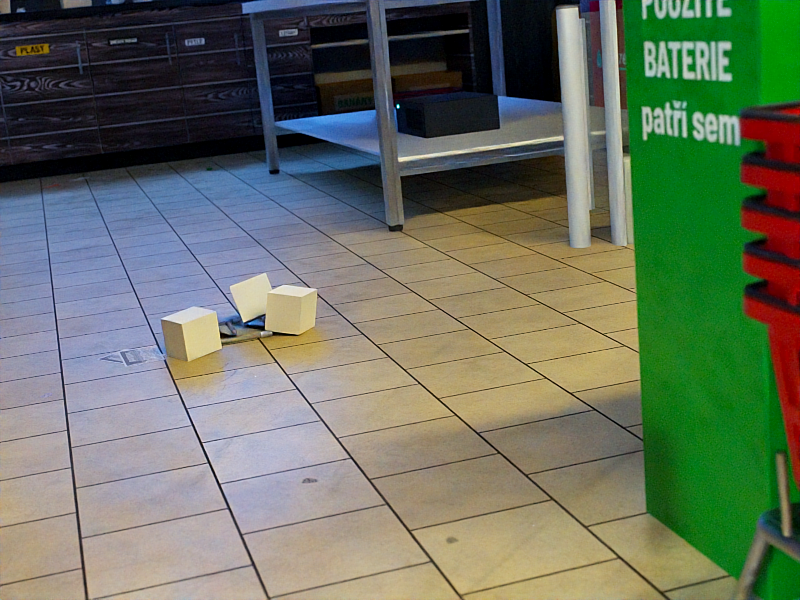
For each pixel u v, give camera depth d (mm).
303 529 1707
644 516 1646
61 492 1931
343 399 2261
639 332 1595
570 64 3259
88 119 6290
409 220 4062
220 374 2495
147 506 1842
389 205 3862
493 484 1802
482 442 1976
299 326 2722
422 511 1730
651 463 1621
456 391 2245
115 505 1858
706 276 1405
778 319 1143
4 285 3616
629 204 3336
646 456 1632
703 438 1473
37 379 2585
